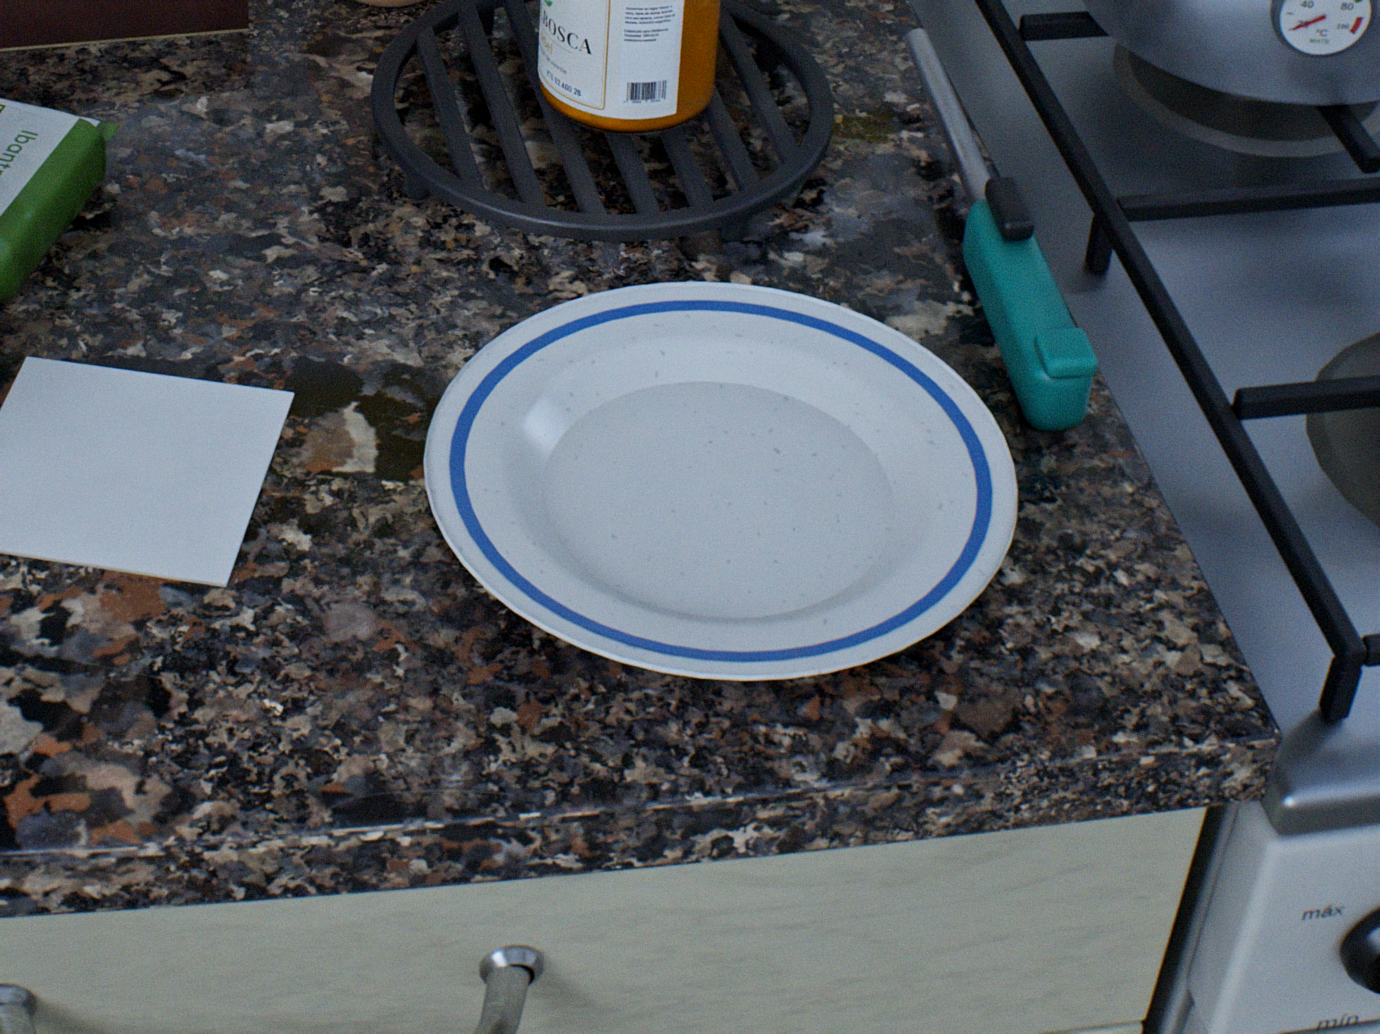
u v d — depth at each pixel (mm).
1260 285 1000
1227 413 886
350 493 846
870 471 846
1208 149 1080
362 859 731
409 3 1100
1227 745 749
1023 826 756
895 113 1036
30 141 957
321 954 794
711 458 853
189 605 801
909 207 981
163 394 886
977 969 835
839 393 872
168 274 946
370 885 737
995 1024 853
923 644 786
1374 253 1017
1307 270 1008
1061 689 768
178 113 1035
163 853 721
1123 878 819
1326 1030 851
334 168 1003
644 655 759
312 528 832
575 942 803
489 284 941
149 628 793
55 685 772
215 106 1040
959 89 1120
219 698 768
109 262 952
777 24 1093
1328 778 783
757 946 815
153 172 1001
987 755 746
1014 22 1167
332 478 852
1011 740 751
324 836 725
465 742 753
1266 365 958
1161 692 766
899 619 771
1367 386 887
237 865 727
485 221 974
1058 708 762
